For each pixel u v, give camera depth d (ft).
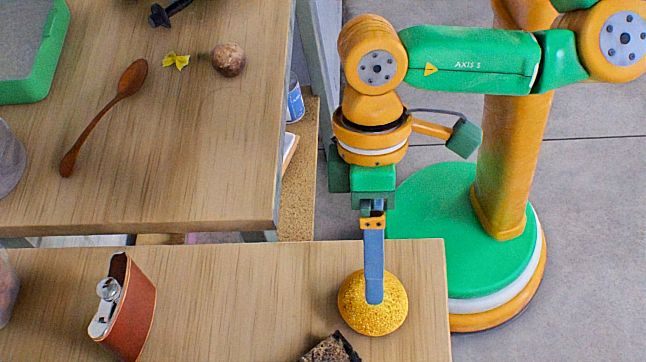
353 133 1.860
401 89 6.676
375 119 1.842
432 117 6.448
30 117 3.116
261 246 2.602
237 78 3.074
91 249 2.696
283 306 2.459
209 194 2.760
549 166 5.999
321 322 2.408
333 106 6.074
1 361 2.492
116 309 2.209
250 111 2.962
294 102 5.214
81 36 3.358
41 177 2.922
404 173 6.160
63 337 2.510
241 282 2.532
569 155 6.031
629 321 5.191
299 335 2.393
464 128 1.883
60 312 2.566
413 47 1.763
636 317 5.200
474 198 5.138
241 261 2.579
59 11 3.291
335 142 1.990
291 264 2.544
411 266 2.476
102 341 2.191
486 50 1.780
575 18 1.857
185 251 2.634
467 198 5.265
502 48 1.786
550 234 5.656
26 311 2.588
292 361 2.347
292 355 2.359
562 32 1.814
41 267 2.683
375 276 2.065
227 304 2.493
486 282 4.884
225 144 2.884
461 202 5.254
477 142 1.884
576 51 1.826
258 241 3.053
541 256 5.251
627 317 5.210
